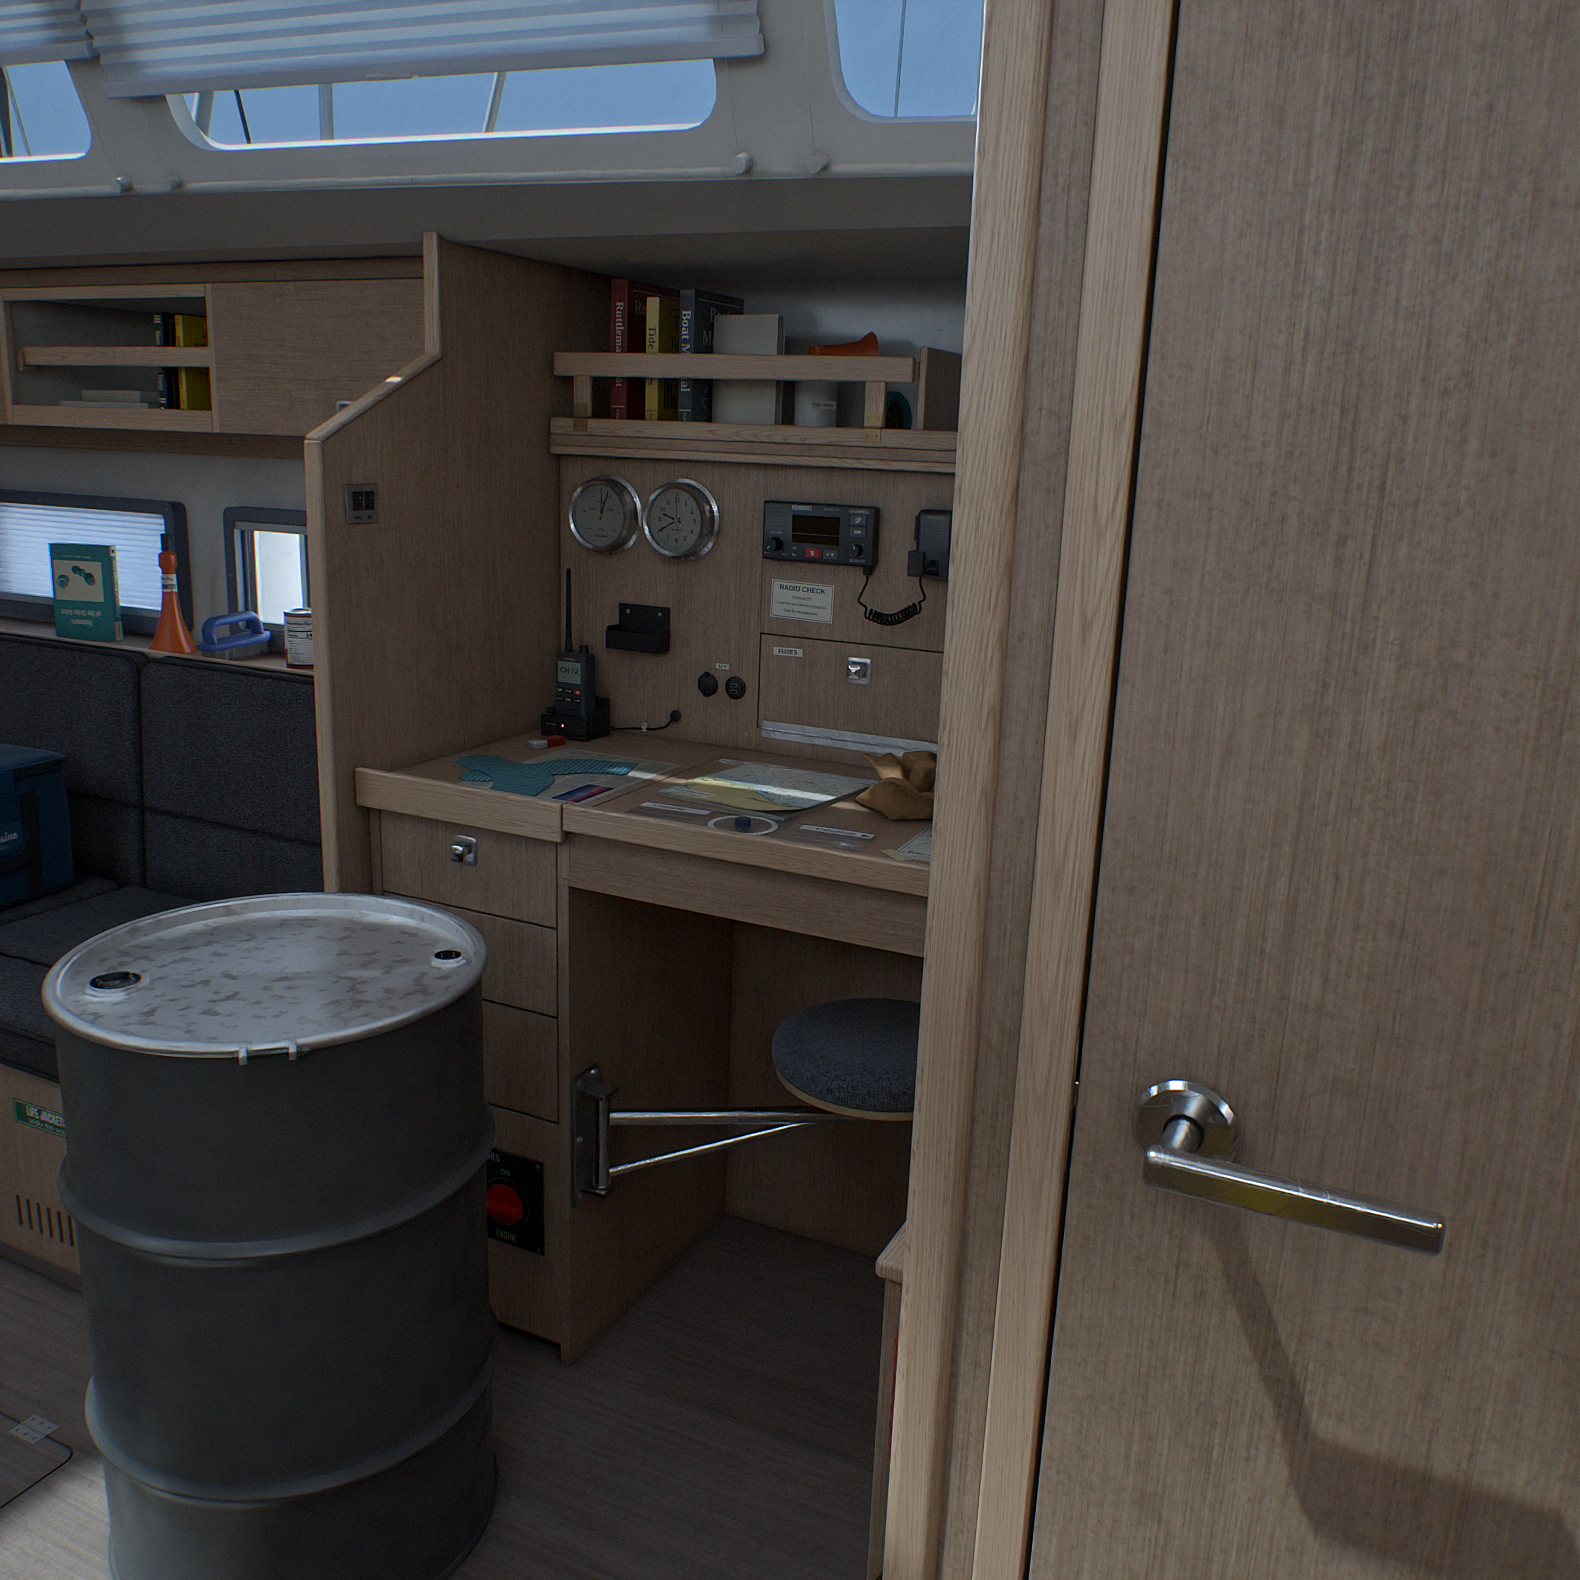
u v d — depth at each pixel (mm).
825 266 2081
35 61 1851
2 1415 1866
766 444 2064
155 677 2576
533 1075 1936
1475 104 539
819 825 1807
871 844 1732
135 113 1877
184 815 2602
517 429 2151
